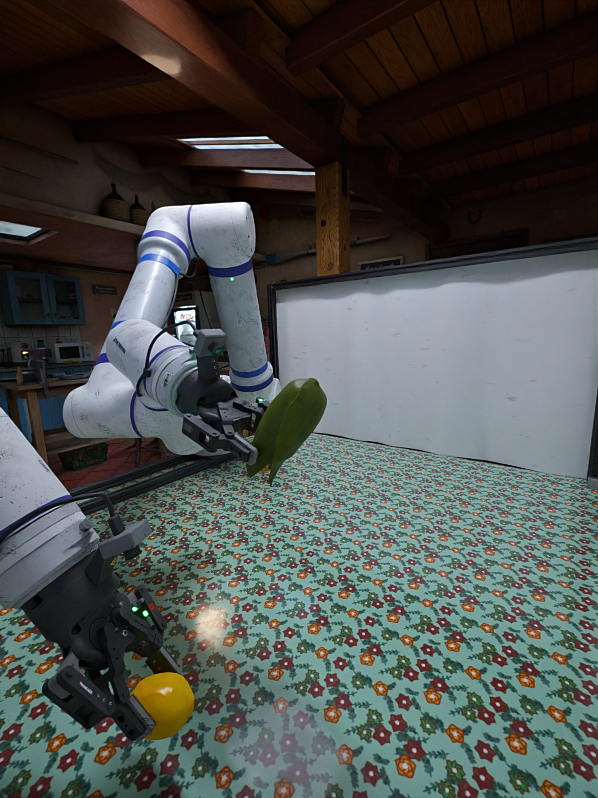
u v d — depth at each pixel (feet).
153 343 1.682
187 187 14.229
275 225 16.457
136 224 12.080
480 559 2.463
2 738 1.440
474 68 5.557
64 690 1.000
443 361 4.343
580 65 5.707
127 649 1.293
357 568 2.408
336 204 6.490
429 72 5.758
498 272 3.895
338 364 5.303
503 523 2.906
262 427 1.410
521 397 3.948
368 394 5.072
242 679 1.656
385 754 1.346
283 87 5.075
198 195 14.673
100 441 11.065
